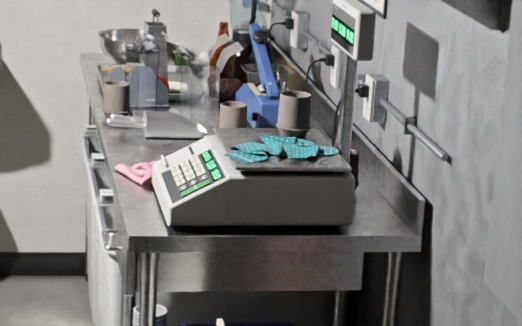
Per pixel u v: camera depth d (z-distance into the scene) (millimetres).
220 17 5357
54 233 5471
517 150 2499
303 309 3985
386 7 3754
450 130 3222
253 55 4826
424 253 3411
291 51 4993
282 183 3296
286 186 3300
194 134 4102
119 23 5294
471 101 3078
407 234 3363
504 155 2565
